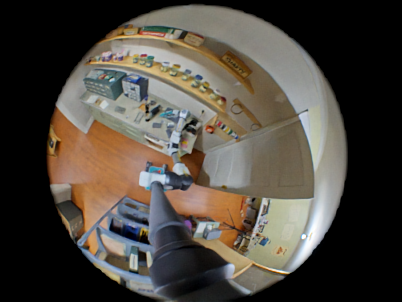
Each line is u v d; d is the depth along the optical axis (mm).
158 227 69
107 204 1006
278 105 551
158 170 1314
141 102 878
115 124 966
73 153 652
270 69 311
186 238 57
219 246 1070
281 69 248
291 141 583
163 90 843
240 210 2547
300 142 473
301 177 394
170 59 473
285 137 663
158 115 964
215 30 176
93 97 497
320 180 490
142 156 1570
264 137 933
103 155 1155
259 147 970
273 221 1819
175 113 835
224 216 2199
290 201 1645
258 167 878
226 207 2284
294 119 536
